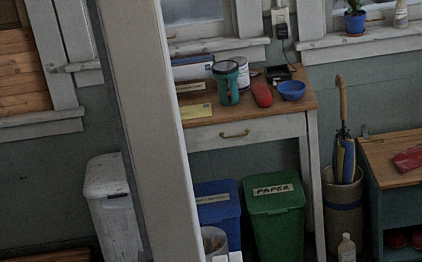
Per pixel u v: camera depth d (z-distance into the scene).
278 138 2.879
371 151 3.234
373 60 3.174
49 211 3.400
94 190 2.973
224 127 2.829
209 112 2.833
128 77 1.297
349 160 3.072
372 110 3.302
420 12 3.121
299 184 3.235
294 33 3.073
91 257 3.485
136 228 3.072
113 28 1.248
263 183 3.271
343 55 3.129
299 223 3.165
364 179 3.311
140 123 1.346
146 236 1.530
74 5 2.894
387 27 3.104
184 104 2.917
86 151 3.259
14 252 3.481
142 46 1.270
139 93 1.315
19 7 2.916
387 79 3.229
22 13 2.930
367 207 3.338
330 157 3.407
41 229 3.447
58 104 3.106
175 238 1.488
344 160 3.072
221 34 3.080
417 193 3.079
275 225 3.154
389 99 3.282
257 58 3.095
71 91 3.081
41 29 2.931
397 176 3.055
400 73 3.220
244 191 3.236
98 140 3.236
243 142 2.872
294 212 3.124
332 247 3.361
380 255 3.232
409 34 3.075
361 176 3.188
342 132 3.023
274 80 2.984
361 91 3.246
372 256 3.360
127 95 1.314
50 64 3.010
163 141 1.370
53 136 3.203
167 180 1.415
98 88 3.109
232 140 2.862
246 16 2.991
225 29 3.070
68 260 3.417
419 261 3.299
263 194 3.197
